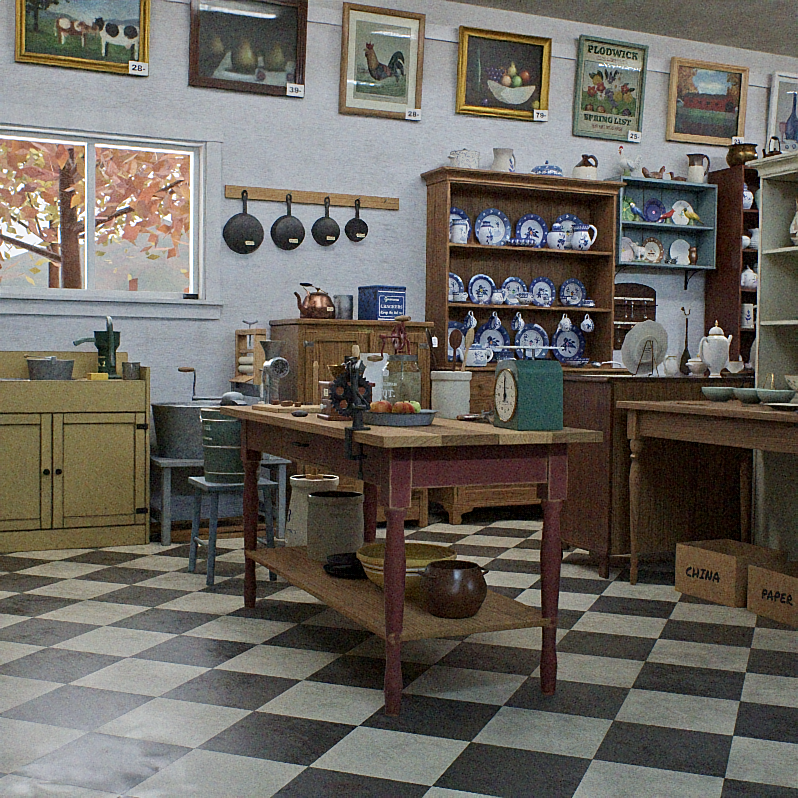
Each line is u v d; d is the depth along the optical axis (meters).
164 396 6.001
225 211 6.098
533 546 5.569
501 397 3.131
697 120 7.377
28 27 5.607
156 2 5.895
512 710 2.989
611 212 6.832
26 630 3.772
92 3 5.718
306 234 6.299
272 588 4.497
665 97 7.293
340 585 3.532
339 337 5.864
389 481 2.884
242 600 4.272
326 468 3.329
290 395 5.908
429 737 2.770
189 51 5.944
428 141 6.592
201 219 6.072
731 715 2.971
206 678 3.246
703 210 7.365
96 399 5.347
